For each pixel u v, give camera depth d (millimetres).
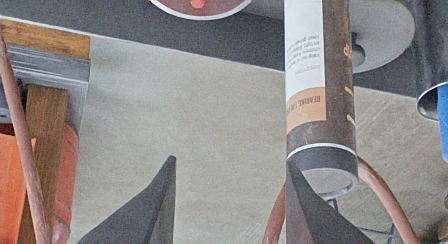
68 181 1669
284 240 4427
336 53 507
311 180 501
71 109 1629
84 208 4016
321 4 519
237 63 743
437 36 673
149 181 3654
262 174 3544
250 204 3905
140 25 722
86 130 3164
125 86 2819
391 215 1183
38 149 1488
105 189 3762
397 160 3366
